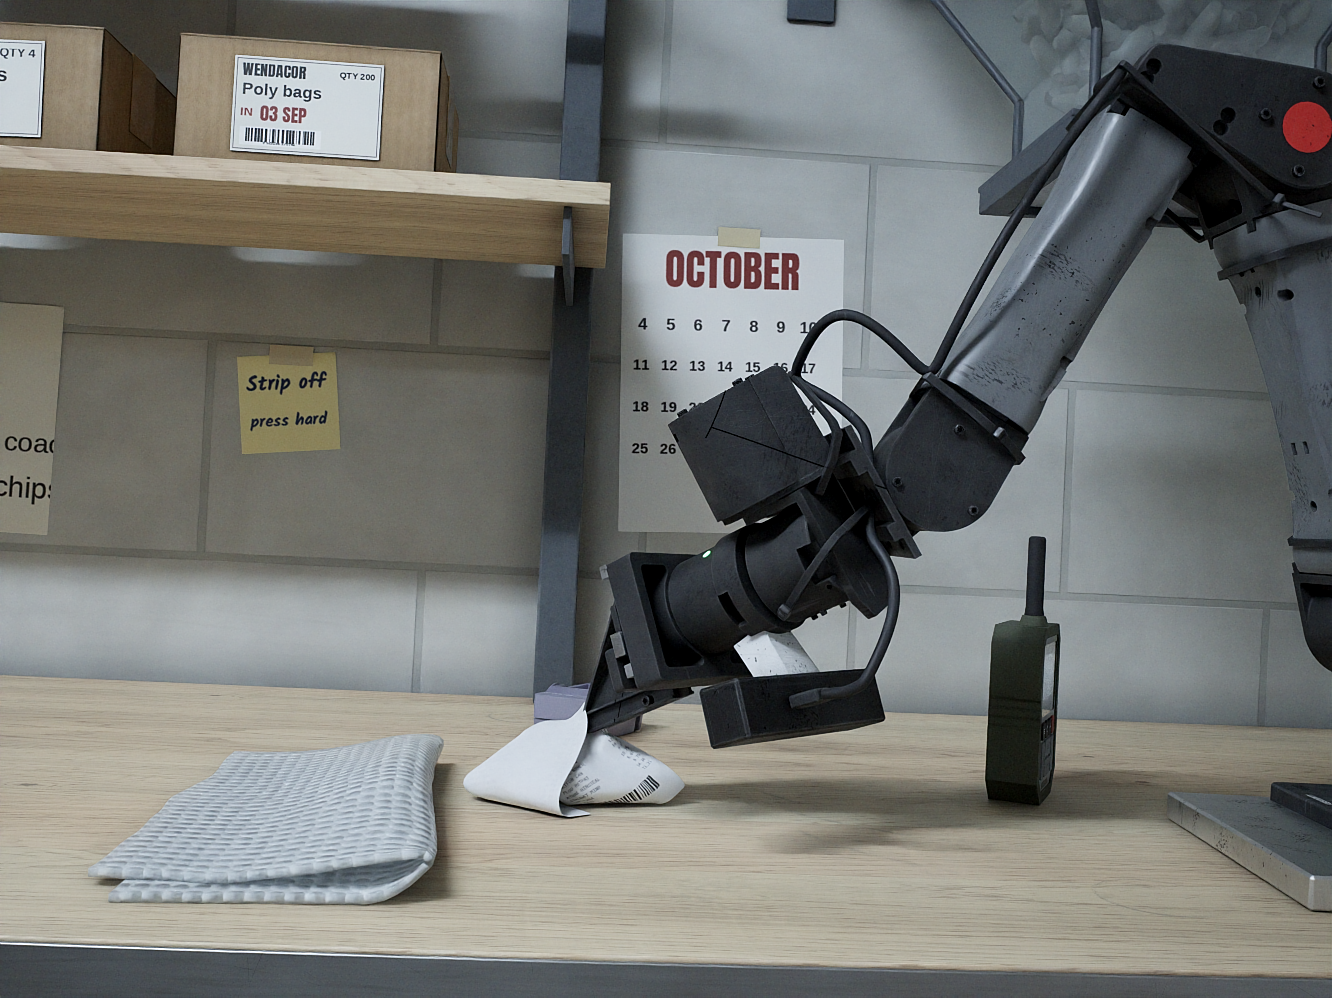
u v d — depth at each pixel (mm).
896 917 559
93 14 1185
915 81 1232
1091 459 1239
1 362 1175
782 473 645
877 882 614
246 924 506
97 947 478
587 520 1208
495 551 1202
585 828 693
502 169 1207
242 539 1188
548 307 1208
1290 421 692
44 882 546
